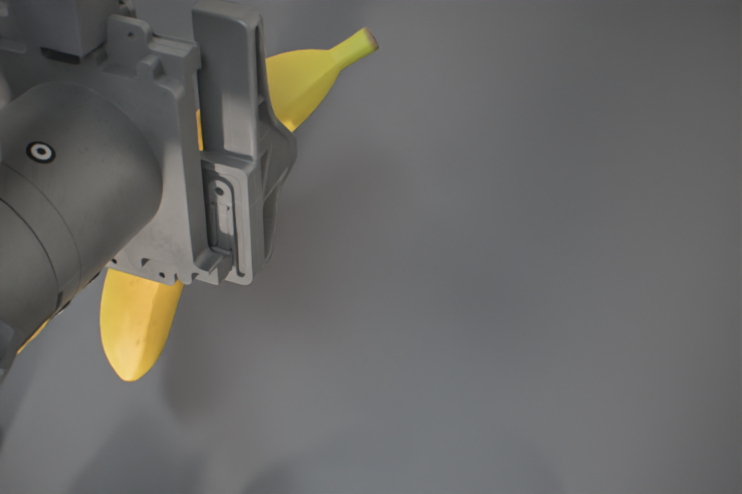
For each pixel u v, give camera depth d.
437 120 0.512
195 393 0.470
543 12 0.530
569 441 0.461
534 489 0.454
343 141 0.509
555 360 0.472
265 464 0.459
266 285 0.486
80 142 0.296
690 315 0.478
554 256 0.488
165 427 0.465
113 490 0.456
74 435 0.464
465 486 0.455
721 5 0.530
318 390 0.469
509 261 0.488
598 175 0.501
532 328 0.477
